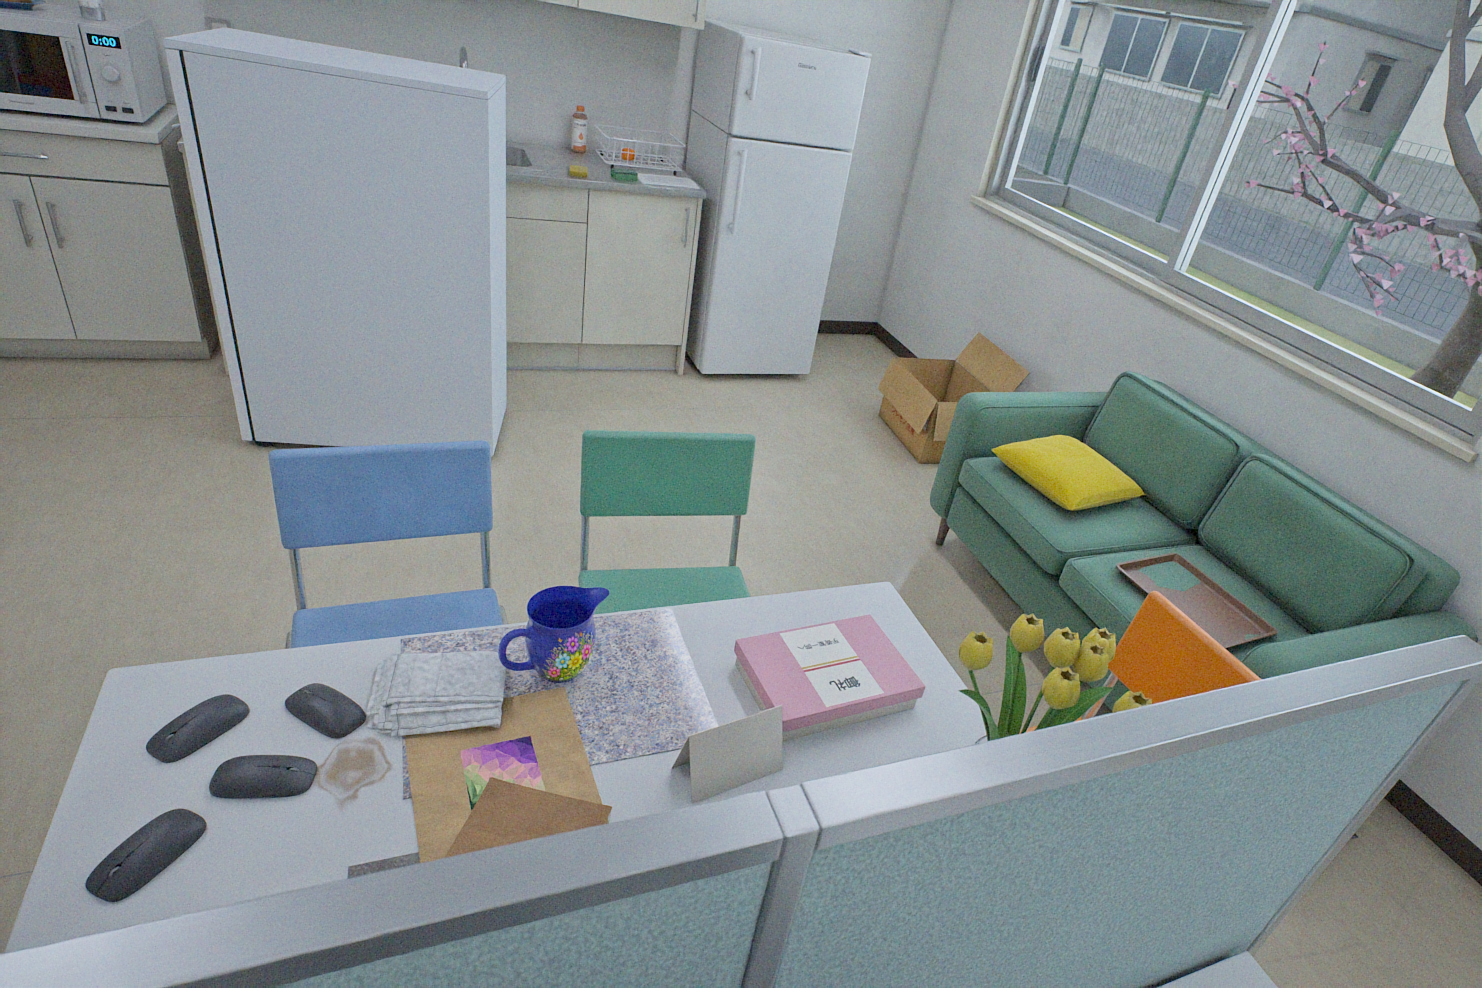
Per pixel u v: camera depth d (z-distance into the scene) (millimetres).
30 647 1947
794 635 1337
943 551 3028
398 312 2637
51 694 1851
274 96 2264
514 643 1276
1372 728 792
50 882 864
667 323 3732
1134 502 2665
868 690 1261
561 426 3292
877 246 4560
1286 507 2261
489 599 1747
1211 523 2461
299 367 2674
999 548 2648
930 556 2985
